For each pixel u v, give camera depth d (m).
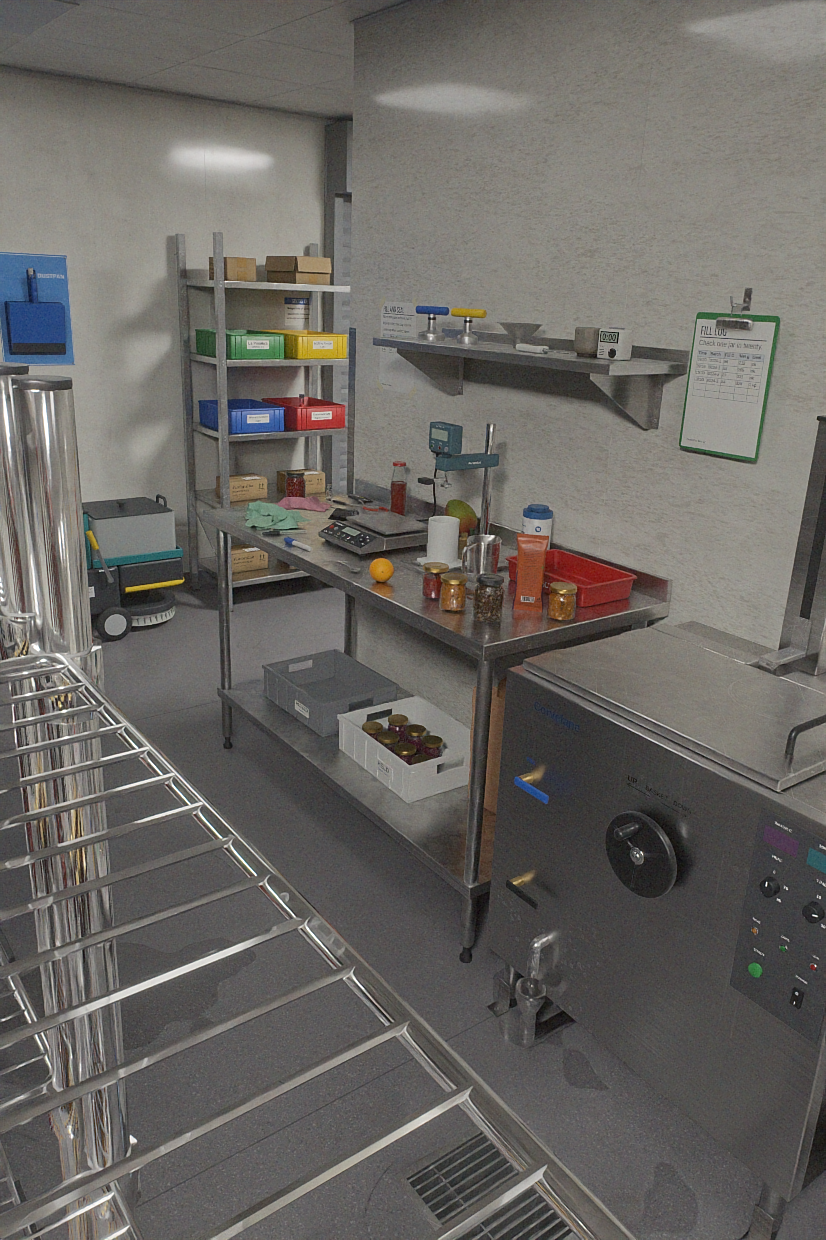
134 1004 2.264
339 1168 0.191
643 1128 1.988
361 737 2.897
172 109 4.555
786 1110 1.629
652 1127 1.991
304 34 3.354
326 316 5.318
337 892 2.711
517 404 2.832
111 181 4.485
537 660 2.025
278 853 2.884
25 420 0.406
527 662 2.022
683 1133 1.981
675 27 2.200
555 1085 2.085
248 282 4.506
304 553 2.766
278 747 3.540
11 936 2.478
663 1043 1.843
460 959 2.455
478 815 2.304
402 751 2.839
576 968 2.017
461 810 2.704
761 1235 1.757
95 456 4.812
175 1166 1.859
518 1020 2.265
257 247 5.001
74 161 4.367
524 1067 2.130
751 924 1.619
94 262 4.543
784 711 1.825
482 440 2.988
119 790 0.327
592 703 1.882
